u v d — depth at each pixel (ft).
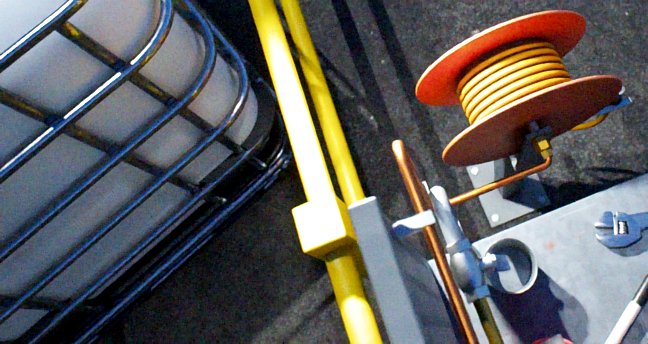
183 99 4.442
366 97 6.856
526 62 3.568
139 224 5.376
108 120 4.179
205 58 4.559
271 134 6.496
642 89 6.462
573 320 3.198
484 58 3.672
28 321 5.174
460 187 6.306
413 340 1.646
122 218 4.877
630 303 3.156
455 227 2.512
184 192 5.547
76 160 4.224
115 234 5.213
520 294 3.286
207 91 4.837
